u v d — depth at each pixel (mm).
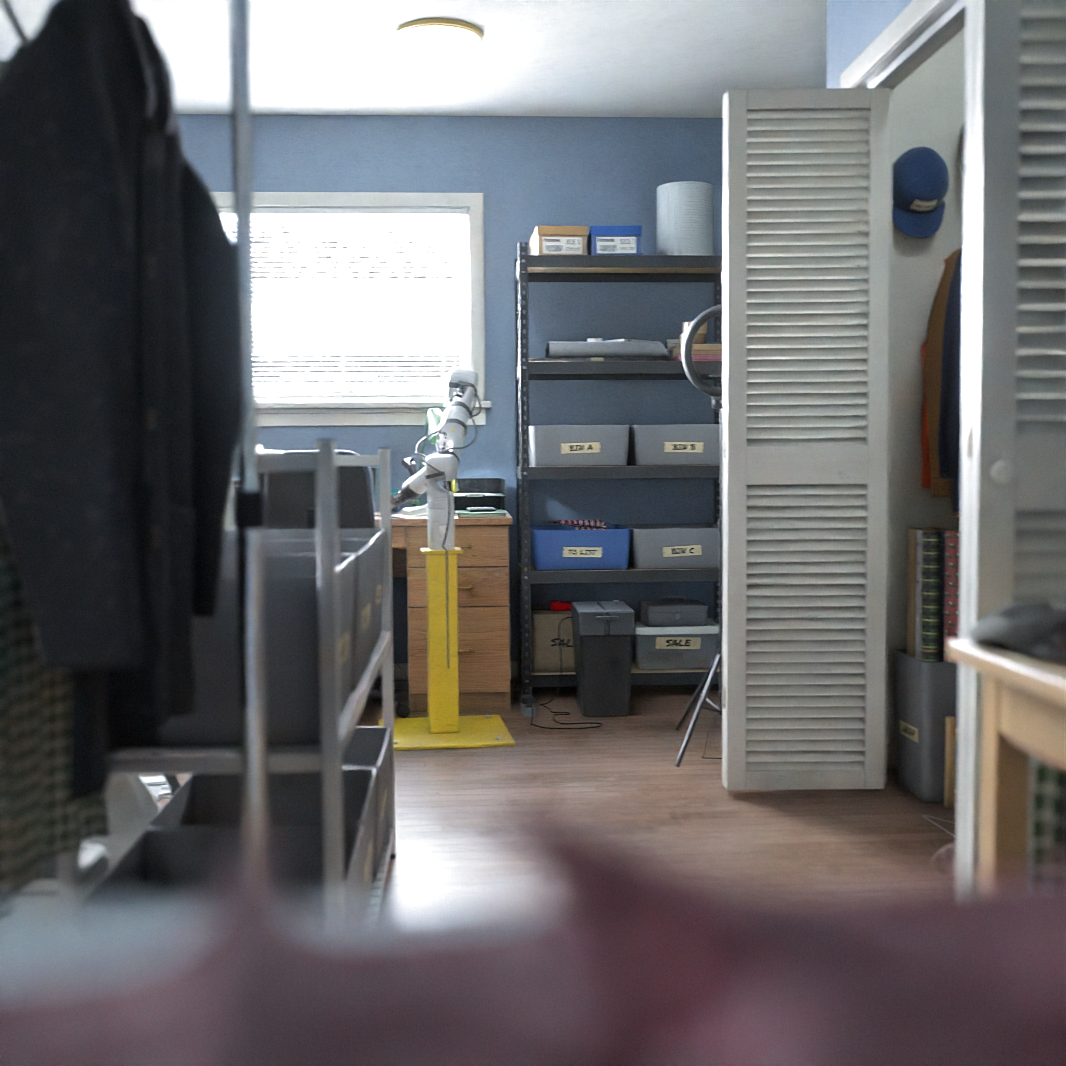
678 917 185
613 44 4285
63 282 1126
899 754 3573
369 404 5171
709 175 5238
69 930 245
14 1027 199
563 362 4825
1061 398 1753
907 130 3622
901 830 3143
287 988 196
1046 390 1733
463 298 5288
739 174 3367
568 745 4106
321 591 1702
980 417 1734
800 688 3462
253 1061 153
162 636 1429
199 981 190
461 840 3092
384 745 2729
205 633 1734
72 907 1709
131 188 1316
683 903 184
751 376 3407
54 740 1509
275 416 5182
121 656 1136
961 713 1807
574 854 215
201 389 1584
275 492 4294
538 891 2723
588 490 5289
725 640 3477
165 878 2121
